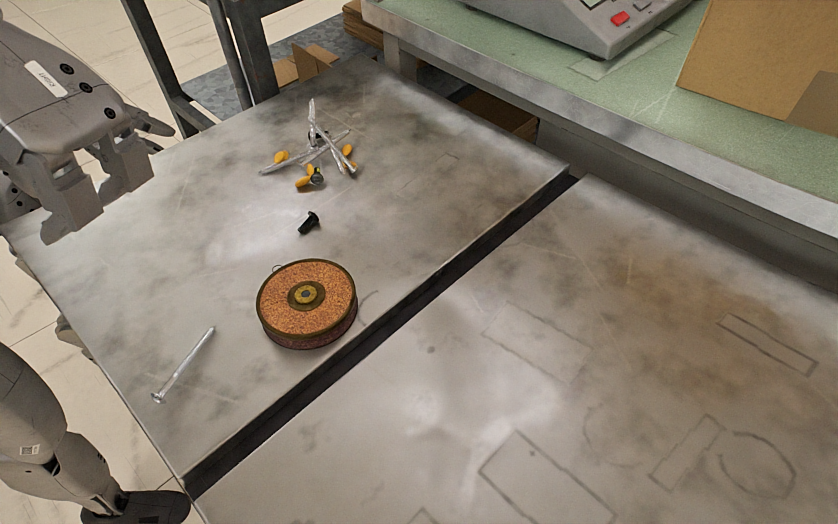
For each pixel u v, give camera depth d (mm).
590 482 444
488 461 457
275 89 916
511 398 493
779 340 524
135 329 559
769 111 629
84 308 579
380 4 863
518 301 563
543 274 585
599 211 645
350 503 440
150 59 1230
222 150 748
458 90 1281
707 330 533
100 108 402
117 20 2631
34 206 814
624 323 541
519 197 666
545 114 758
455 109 793
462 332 540
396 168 712
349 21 1432
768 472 448
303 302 540
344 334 544
